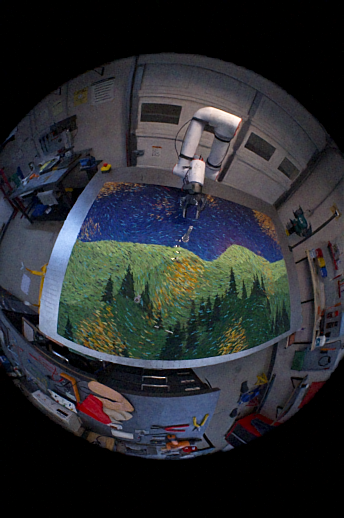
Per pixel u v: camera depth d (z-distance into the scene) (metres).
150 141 1.068
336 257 0.435
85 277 0.504
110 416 0.181
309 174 0.683
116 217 0.653
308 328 0.703
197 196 0.555
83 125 0.685
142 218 0.672
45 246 1.337
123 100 0.516
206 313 0.525
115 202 0.696
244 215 0.831
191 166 0.528
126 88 0.357
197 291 0.560
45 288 0.431
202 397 0.330
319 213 0.733
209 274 0.601
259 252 0.715
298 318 0.559
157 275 0.564
